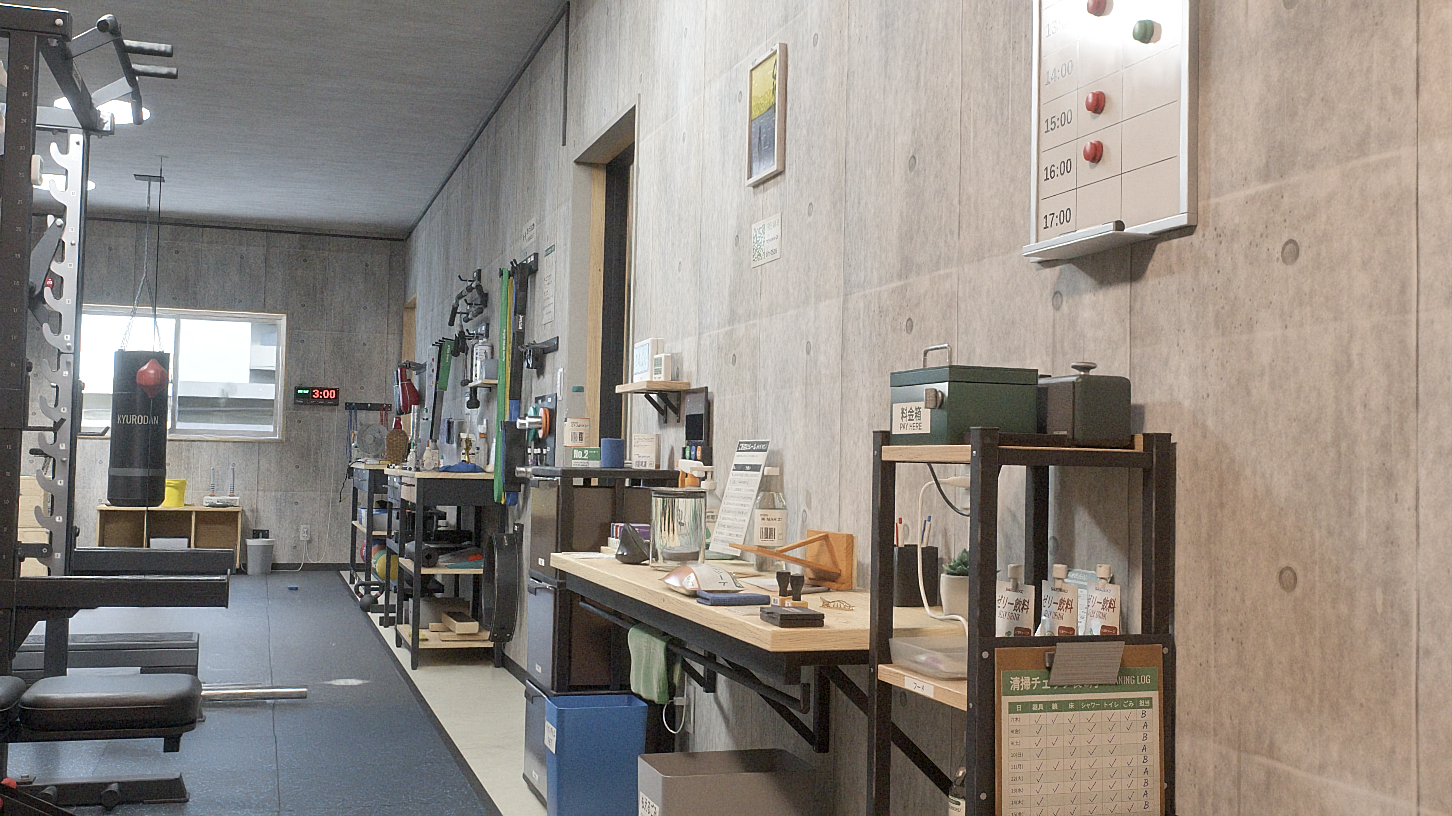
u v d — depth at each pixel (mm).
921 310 2382
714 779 2527
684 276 3739
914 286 2411
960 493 2214
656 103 4075
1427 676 1329
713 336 3479
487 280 7064
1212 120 1663
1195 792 1648
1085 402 1718
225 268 10864
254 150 8282
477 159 7561
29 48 3626
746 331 3242
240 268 10898
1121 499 1810
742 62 3340
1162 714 1668
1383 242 1401
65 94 4270
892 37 2533
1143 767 1654
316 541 11004
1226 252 1630
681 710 3623
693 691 3514
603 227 5155
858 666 2576
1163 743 1666
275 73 6587
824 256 2805
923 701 2323
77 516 10476
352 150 8220
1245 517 1582
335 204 10016
